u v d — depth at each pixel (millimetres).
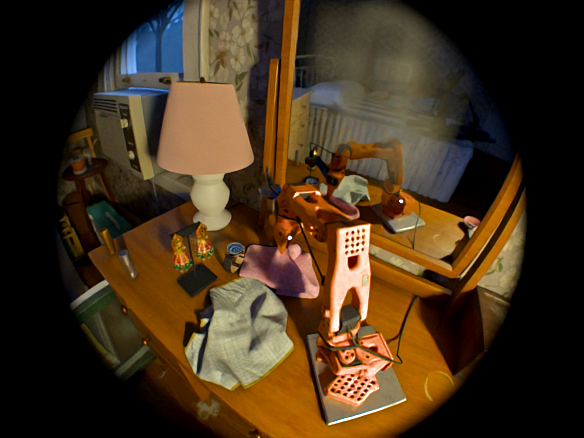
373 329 394
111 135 856
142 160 798
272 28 474
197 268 472
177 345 335
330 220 313
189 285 432
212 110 414
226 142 448
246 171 719
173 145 421
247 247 559
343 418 267
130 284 416
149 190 1180
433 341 390
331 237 247
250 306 419
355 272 255
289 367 334
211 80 633
